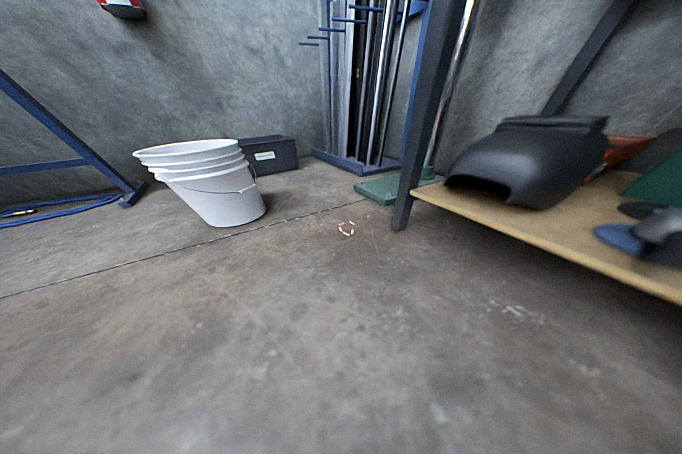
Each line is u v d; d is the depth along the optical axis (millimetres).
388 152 1441
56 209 1031
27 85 900
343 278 517
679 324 374
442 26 297
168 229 788
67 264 631
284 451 263
